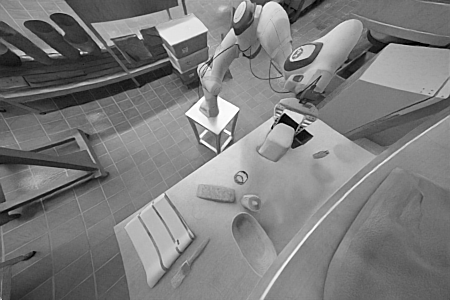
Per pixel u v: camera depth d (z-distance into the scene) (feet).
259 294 0.730
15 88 5.631
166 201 2.183
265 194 2.292
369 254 0.748
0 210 4.436
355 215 0.873
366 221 0.803
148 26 9.076
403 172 0.928
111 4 5.278
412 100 3.460
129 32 8.706
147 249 1.942
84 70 6.252
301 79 1.384
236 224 2.075
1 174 5.193
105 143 5.720
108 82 6.232
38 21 5.935
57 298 4.019
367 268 0.721
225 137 6.009
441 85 3.415
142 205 4.769
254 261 1.856
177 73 6.877
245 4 1.876
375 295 0.693
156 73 7.550
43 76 5.767
